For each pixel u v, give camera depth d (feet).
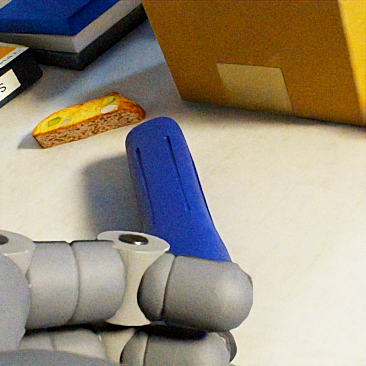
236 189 1.095
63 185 1.306
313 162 1.076
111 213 1.171
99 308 0.381
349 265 0.879
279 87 1.166
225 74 1.240
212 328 0.394
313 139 1.125
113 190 1.227
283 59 1.113
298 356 0.797
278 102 1.196
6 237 0.363
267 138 1.177
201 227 0.887
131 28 1.803
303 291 0.873
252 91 1.222
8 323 0.280
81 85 1.650
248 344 0.838
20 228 1.241
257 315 0.869
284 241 0.959
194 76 1.310
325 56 1.047
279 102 1.194
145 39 1.731
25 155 1.465
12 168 1.440
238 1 1.089
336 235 0.930
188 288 0.388
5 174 1.430
